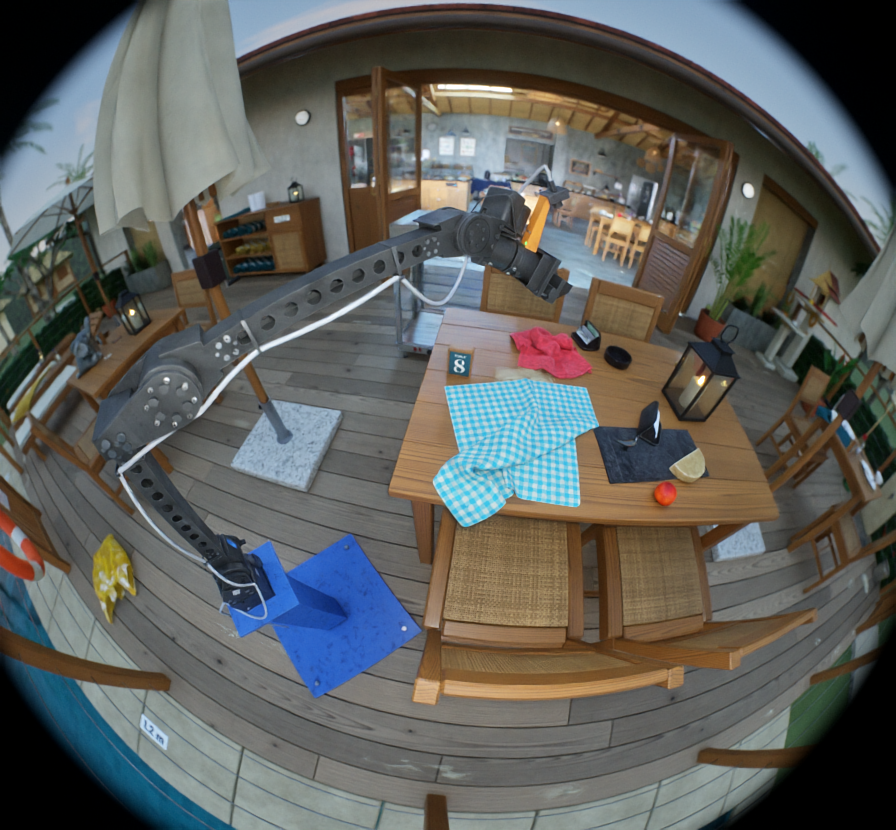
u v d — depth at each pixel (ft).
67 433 4.677
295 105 6.595
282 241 9.720
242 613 1.500
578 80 4.968
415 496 1.908
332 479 4.657
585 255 14.474
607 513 1.787
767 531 3.460
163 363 0.607
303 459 4.652
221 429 5.271
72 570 2.312
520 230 1.269
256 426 5.101
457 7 2.433
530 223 1.290
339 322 8.105
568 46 4.017
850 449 1.781
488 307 4.573
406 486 1.946
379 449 5.113
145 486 0.786
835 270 4.299
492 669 1.146
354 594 3.389
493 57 4.982
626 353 2.987
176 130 1.101
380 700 2.449
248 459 4.576
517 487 1.935
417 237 1.010
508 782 1.580
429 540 2.916
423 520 2.507
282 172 8.795
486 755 1.913
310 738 1.931
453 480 1.969
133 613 2.407
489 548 2.574
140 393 0.558
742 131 3.499
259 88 5.737
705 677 2.018
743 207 5.757
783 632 0.606
